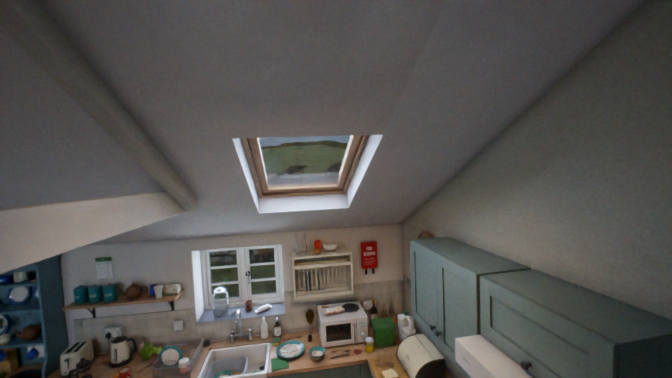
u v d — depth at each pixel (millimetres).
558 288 1197
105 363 2588
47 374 2450
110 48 893
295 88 1145
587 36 1050
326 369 2492
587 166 1159
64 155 1377
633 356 812
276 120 1316
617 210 1055
